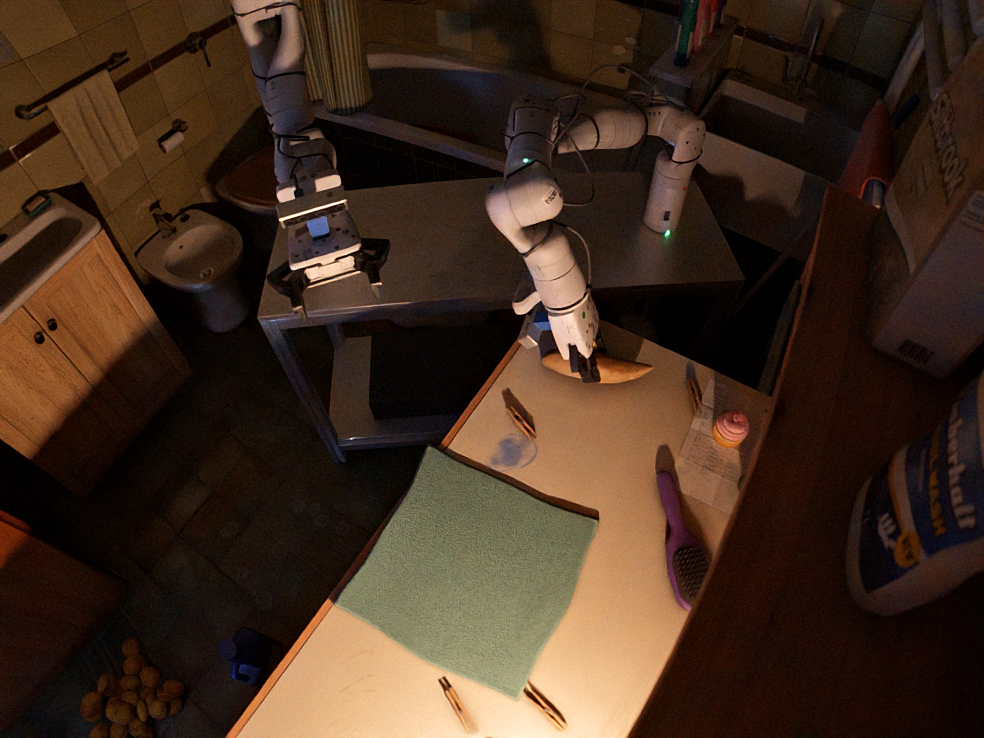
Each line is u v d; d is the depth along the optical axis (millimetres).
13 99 1336
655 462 912
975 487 215
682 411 966
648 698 307
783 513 364
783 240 1700
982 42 349
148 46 1640
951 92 368
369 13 2527
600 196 1483
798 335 455
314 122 2312
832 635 309
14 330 1282
